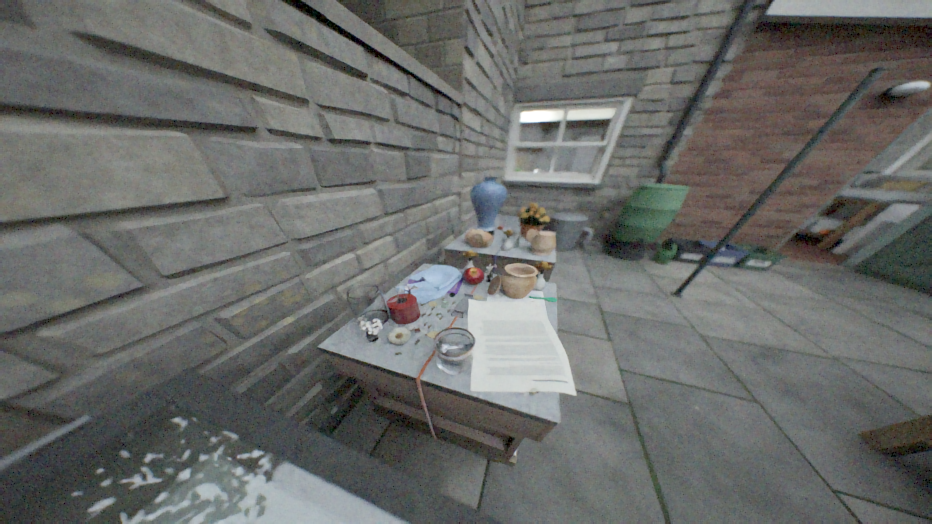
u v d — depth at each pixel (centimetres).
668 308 180.4
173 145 37.5
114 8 30.2
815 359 134.3
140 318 39.2
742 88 196.4
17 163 27.2
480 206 109.1
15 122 27.1
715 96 203.9
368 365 45.9
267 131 50.9
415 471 83.5
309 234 63.9
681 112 216.1
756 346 143.4
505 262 99.5
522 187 304.5
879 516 74.1
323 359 82.0
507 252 101.3
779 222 243.7
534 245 97.2
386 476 28.3
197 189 41.3
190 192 40.6
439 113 117.9
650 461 87.4
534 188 299.4
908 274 215.5
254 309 55.3
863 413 105.1
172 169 38.0
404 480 28.4
